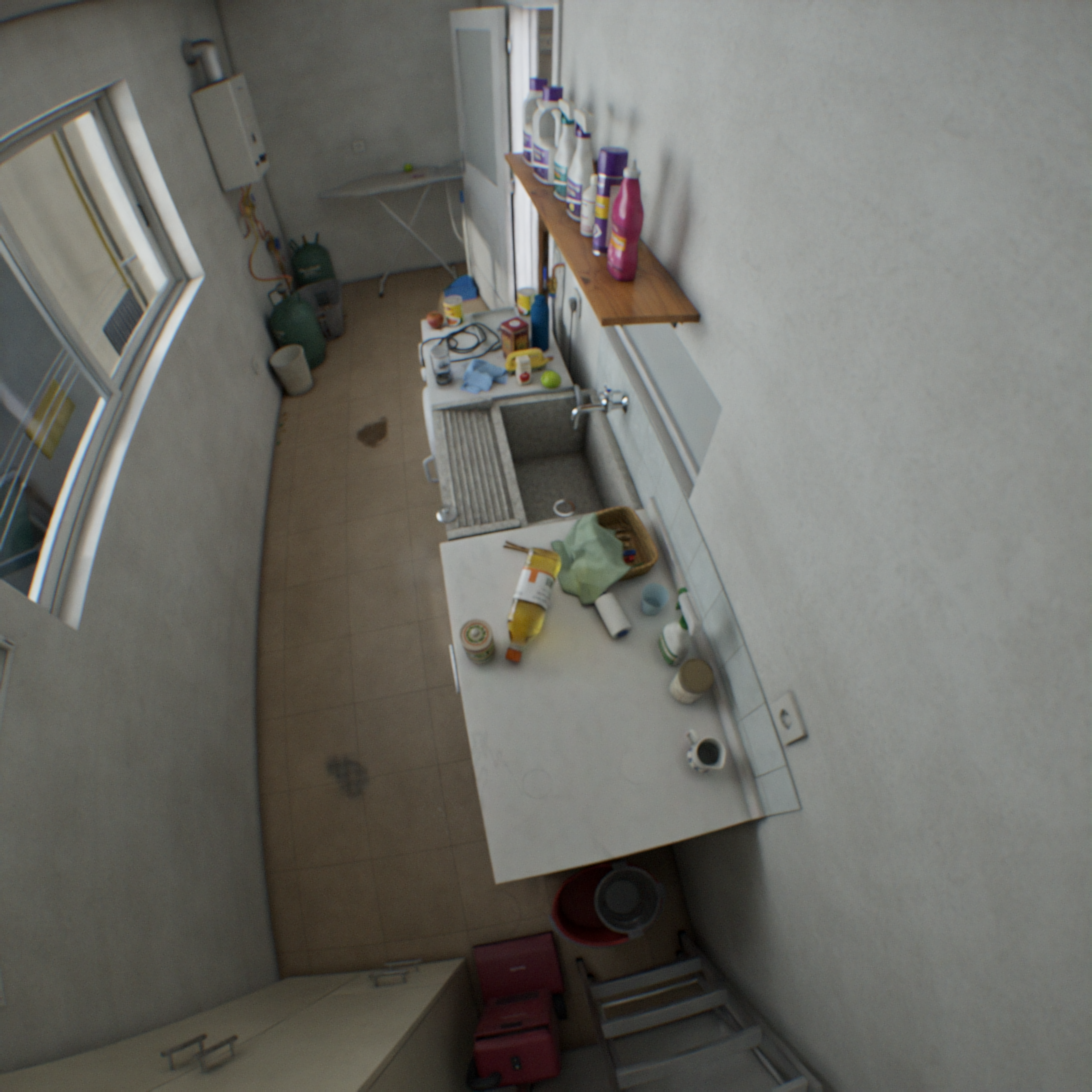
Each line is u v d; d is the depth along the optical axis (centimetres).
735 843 121.4
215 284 190.6
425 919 174.1
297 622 221.2
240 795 175.4
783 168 48.2
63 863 82.4
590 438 176.6
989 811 43.3
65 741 93.3
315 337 276.4
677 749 112.1
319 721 203.2
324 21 151.9
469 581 128.0
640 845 103.6
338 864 180.7
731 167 58.1
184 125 132.0
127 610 127.4
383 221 303.2
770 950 106.3
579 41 84.4
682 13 46.6
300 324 260.7
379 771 196.0
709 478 99.4
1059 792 34.0
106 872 95.9
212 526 188.2
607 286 86.8
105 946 86.4
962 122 22.7
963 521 42.3
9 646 77.1
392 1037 86.1
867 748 65.2
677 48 53.5
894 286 40.9
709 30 44.3
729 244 67.2
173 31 90.2
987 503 38.7
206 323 184.5
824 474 63.5
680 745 112.4
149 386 143.3
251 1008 113.5
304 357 268.7
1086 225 18.0
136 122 99.0
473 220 274.3
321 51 171.3
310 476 256.3
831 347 54.3
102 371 125.1
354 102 212.6
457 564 129.9
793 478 71.1
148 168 120.5
